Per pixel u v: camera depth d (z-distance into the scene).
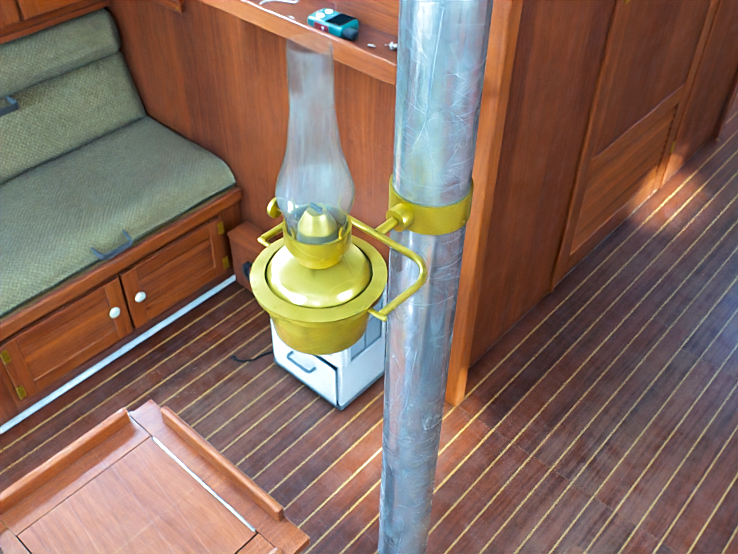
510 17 1.453
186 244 2.373
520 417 2.215
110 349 2.358
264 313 2.512
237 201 2.452
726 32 2.770
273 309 0.640
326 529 1.950
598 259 2.728
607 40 1.988
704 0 2.434
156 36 2.334
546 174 2.108
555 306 2.551
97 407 2.224
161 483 1.195
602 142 2.328
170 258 2.349
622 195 2.722
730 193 3.027
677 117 2.776
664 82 2.508
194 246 2.414
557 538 1.939
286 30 1.641
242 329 2.458
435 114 0.658
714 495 2.035
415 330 0.837
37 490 1.184
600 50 1.997
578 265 2.703
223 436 2.155
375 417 2.209
